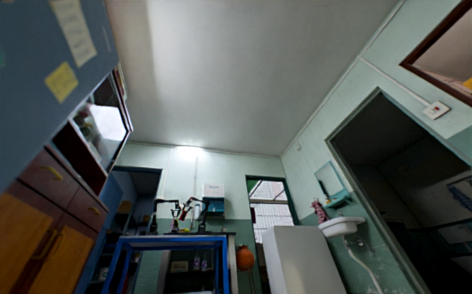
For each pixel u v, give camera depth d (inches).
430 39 62.20
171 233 79.48
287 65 91.65
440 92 57.35
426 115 60.25
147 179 177.05
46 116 20.09
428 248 131.56
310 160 117.05
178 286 80.96
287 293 69.12
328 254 85.74
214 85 98.11
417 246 74.24
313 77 98.18
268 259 85.87
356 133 140.32
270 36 80.17
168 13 70.99
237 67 90.74
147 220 179.56
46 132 20.32
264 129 129.51
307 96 108.29
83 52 25.13
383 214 143.12
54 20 19.83
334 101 101.68
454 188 127.40
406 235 76.71
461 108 52.42
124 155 119.50
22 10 16.30
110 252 120.00
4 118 15.73
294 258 79.18
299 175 127.22
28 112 17.90
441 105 56.14
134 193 188.67
